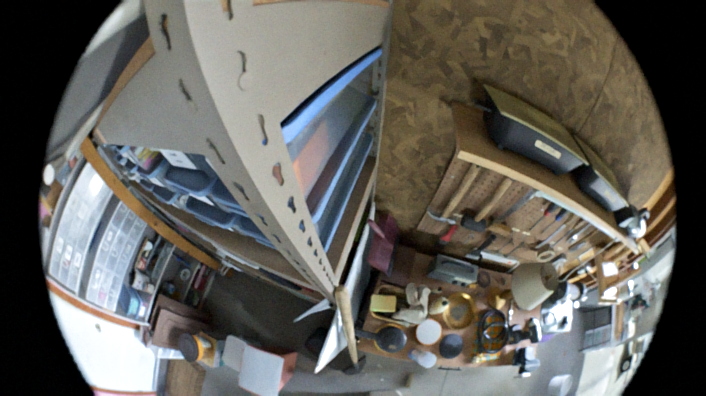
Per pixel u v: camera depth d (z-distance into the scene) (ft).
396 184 2.588
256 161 0.338
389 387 4.235
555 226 1.929
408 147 2.031
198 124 0.242
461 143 1.065
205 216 1.277
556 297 2.649
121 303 2.081
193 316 4.291
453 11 0.753
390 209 3.106
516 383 3.594
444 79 1.282
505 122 0.859
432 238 3.448
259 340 4.874
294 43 0.300
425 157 2.065
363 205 2.029
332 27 0.394
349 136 1.140
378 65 1.289
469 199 2.243
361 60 0.764
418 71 1.304
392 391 4.096
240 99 0.241
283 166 0.438
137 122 0.286
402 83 1.448
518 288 2.174
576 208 0.889
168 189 1.353
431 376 4.342
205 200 1.161
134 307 2.358
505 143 0.985
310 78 0.421
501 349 2.462
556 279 1.822
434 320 2.897
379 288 2.800
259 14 0.177
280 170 0.433
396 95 1.567
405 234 3.620
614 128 0.540
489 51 0.908
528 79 0.914
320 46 0.393
